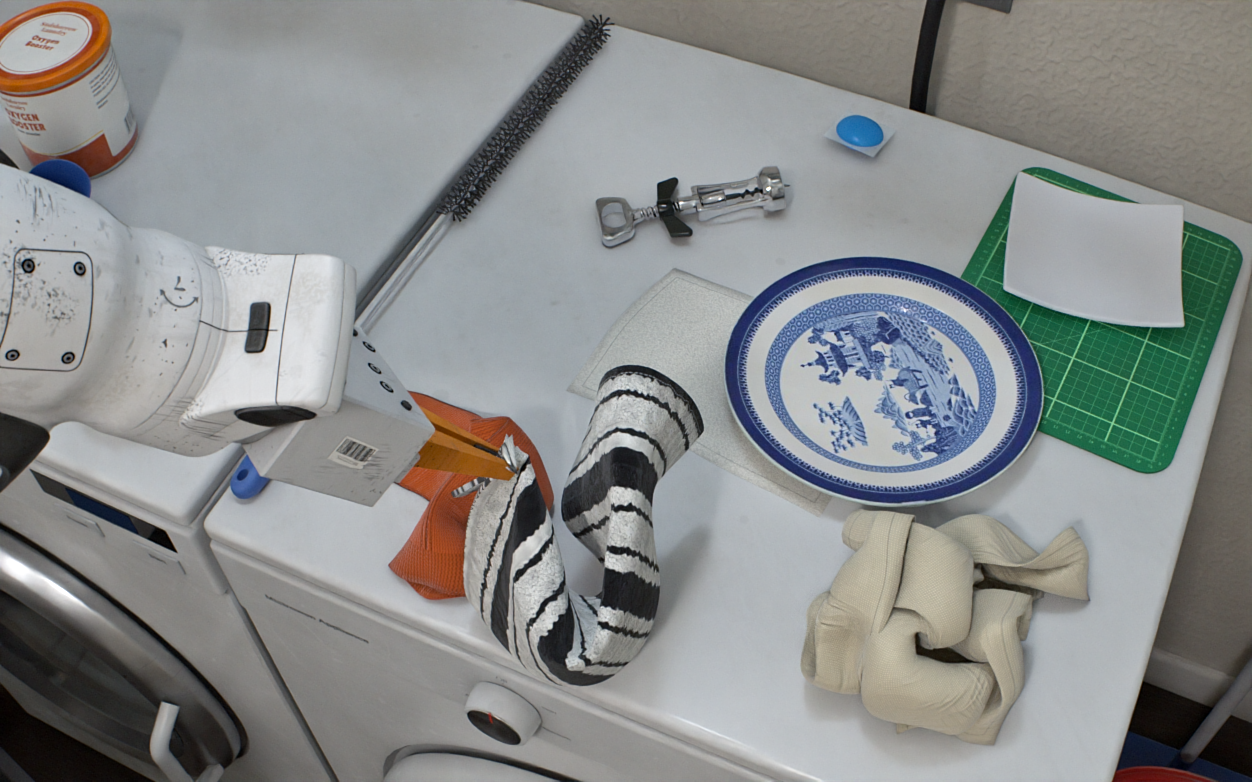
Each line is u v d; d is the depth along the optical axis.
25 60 1.094
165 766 1.308
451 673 0.995
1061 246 1.144
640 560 0.798
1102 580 0.973
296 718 1.297
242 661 1.215
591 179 1.189
